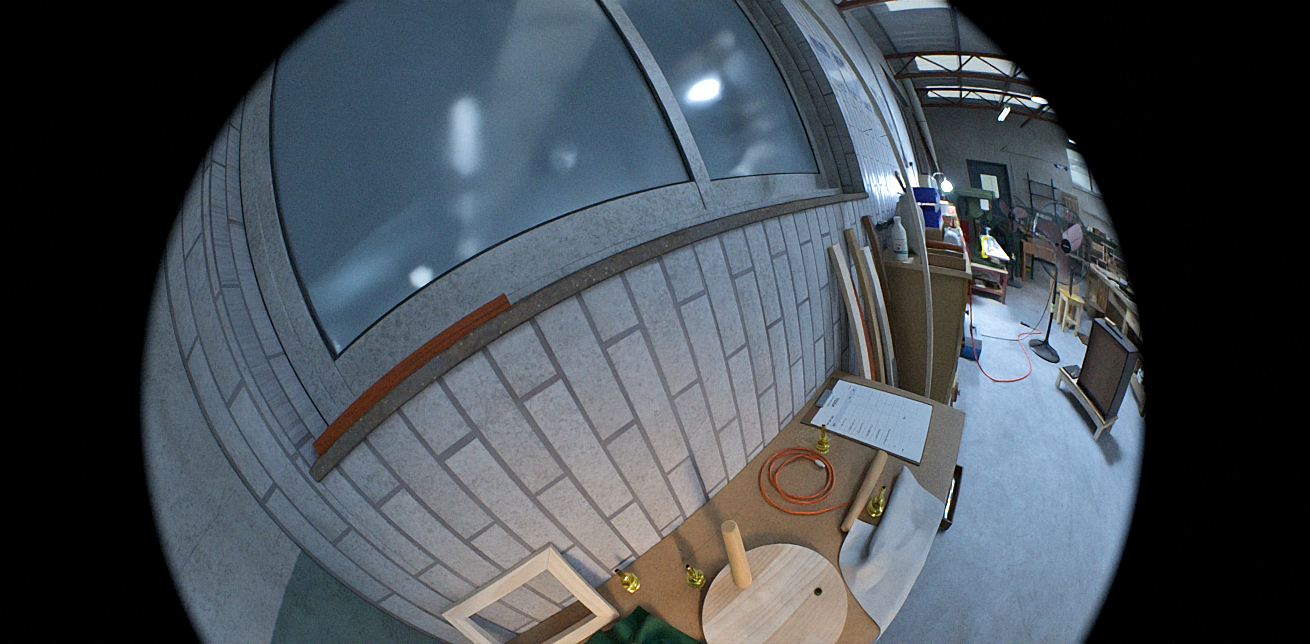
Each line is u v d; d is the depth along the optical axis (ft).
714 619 1.207
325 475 0.660
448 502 1.031
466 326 0.961
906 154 3.516
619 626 1.307
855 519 1.300
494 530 1.185
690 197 1.553
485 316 0.992
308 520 0.626
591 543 1.522
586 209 1.285
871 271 2.351
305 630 0.325
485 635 1.158
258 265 0.362
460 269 1.079
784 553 1.359
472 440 1.034
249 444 0.389
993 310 4.544
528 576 1.261
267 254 0.389
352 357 0.891
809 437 2.017
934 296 2.110
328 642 0.405
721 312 1.501
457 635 1.204
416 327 1.047
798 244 1.706
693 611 1.332
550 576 1.444
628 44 0.893
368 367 0.954
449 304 1.104
